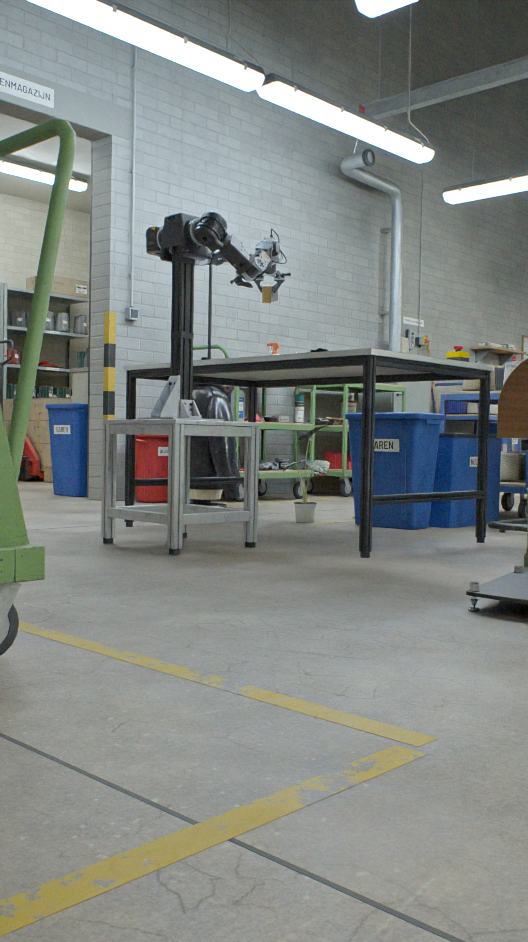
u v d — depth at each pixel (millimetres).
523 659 1718
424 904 795
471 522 4517
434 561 3127
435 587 2561
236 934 741
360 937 740
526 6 9384
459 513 4423
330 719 1321
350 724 1299
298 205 6938
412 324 8102
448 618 2109
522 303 9565
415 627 1998
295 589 2479
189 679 1526
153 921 758
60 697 1407
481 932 751
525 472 5063
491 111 8954
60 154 1730
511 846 914
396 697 1445
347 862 873
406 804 1016
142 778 1079
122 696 1420
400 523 4268
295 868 857
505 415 2036
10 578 1535
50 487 7184
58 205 1719
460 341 8703
